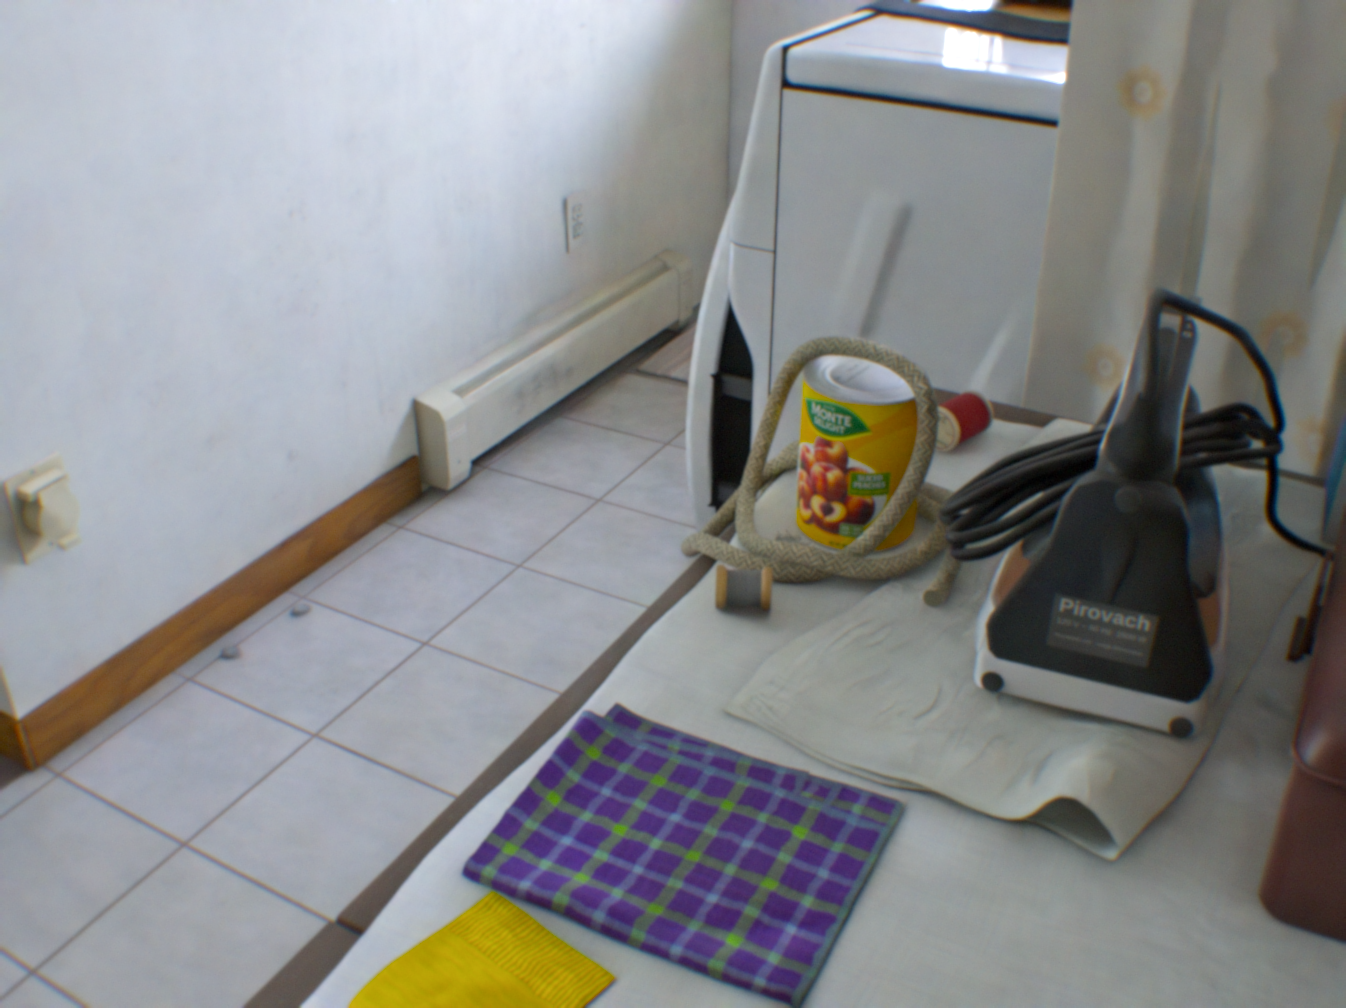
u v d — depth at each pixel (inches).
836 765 24.59
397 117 81.28
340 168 77.88
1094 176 38.01
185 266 68.93
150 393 68.94
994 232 43.18
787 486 34.15
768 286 48.19
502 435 96.70
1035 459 27.61
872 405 29.42
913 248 44.84
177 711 71.75
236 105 69.12
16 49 55.99
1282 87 34.42
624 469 97.21
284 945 57.38
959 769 24.32
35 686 66.20
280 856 62.29
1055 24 47.83
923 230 44.37
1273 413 29.15
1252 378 38.14
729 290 49.47
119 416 67.36
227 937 57.62
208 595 76.11
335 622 79.67
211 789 66.29
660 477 96.23
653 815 23.26
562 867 22.03
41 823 63.44
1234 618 28.91
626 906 21.20
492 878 21.67
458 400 91.12
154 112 64.25
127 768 67.42
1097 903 21.63
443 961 20.27
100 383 65.67
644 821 23.13
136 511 70.03
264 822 64.31
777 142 45.47
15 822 63.38
